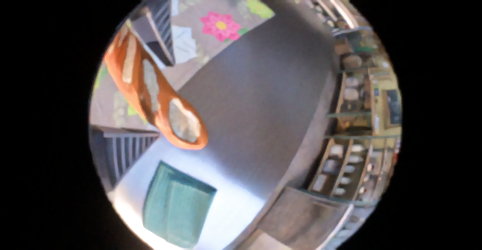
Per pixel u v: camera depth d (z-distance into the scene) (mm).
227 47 230
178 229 164
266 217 1216
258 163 252
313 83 345
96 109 101
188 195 185
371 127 1268
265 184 258
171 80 184
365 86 1413
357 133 1569
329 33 485
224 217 214
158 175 167
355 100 1703
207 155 209
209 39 213
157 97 95
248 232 1187
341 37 2300
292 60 308
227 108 227
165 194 168
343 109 1705
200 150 204
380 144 1071
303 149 1574
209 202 181
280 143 278
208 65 213
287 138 287
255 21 262
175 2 170
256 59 258
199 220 175
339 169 1379
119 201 107
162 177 170
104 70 106
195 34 200
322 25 457
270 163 265
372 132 1289
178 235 160
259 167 252
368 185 910
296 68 313
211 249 189
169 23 71
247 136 243
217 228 205
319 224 749
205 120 210
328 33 476
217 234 203
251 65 252
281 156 278
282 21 308
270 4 295
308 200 1049
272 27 286
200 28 204
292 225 938
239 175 233
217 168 215
